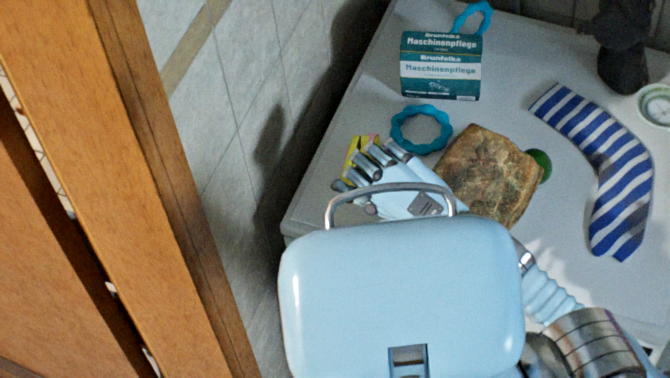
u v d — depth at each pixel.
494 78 1.618
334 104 1.787
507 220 1.382
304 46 1.549
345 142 1.566
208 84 1.249
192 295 1.354
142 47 0.997
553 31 1.669
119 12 0.933
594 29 1.510
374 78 1.636
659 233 1.428
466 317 0.732
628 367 0.907
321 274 0.736
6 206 1.309
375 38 1.691
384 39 1.685
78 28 0.920
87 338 1.654
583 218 1.454
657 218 1.443
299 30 1.507
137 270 1.358
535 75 1.616
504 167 1.401
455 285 0.732
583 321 0.941
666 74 1.599
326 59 1.670
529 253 1.248
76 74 0.991
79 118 1.065
